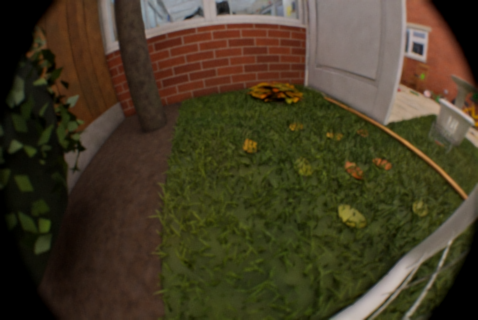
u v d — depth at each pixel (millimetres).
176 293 208
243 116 746
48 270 140
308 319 157
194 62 1014
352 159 465
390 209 288
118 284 198
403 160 410
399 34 333
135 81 585
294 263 237
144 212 358
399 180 346
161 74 990
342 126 656
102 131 747
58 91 356
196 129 698
